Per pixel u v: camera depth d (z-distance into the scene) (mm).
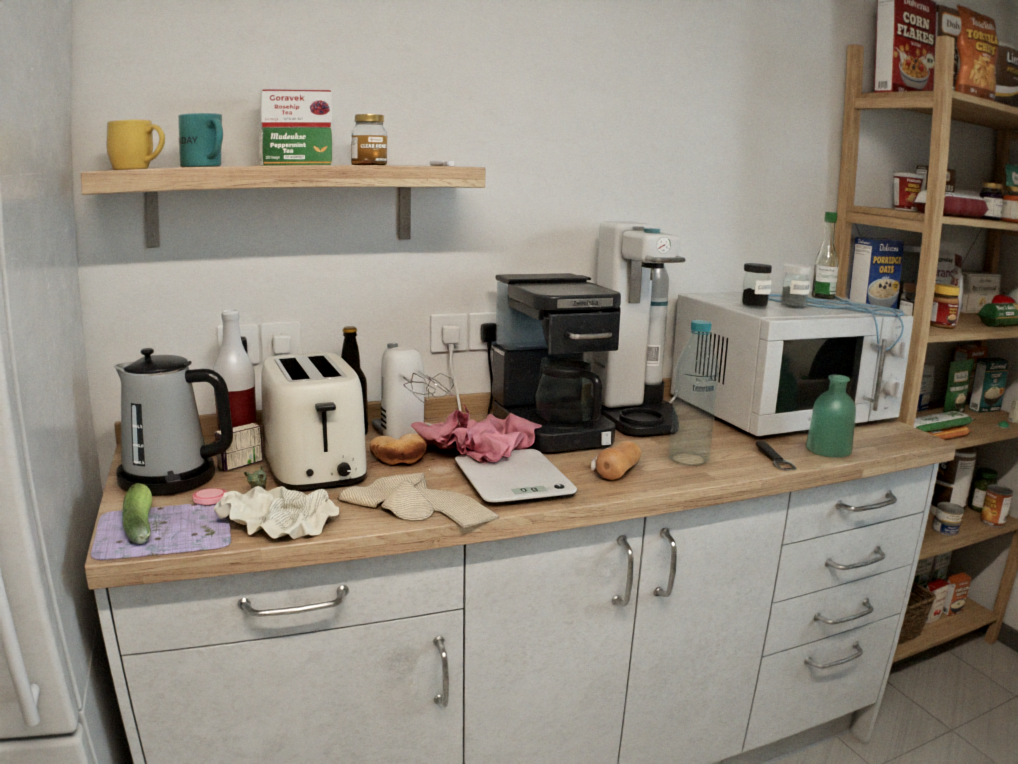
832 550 1662
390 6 1522
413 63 1572
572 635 1451
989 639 2386
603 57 1717
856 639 1791
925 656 2350
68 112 1297
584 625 1455
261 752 1278
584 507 1332
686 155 1860
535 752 1503
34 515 957
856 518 1664
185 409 1323
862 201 2103
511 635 1399
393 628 1306
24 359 953
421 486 1382
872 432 1753
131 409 1283
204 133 1321
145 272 1490
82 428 1363
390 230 1652
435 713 1387
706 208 1920
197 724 1220
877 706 1920
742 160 1922
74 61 1329
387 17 1526
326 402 1312
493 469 1436
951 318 1937
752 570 1581
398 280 1688
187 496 1307
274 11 1443
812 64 1924
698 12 1769
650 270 1730
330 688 1293
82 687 1078
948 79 1653
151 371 1272
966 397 2361
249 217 1538
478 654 1385
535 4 1627
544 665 1447
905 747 1929
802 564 1636
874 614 1791
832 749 1947
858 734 1976
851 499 1640
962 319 2119
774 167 1963
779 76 1897
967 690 2153
